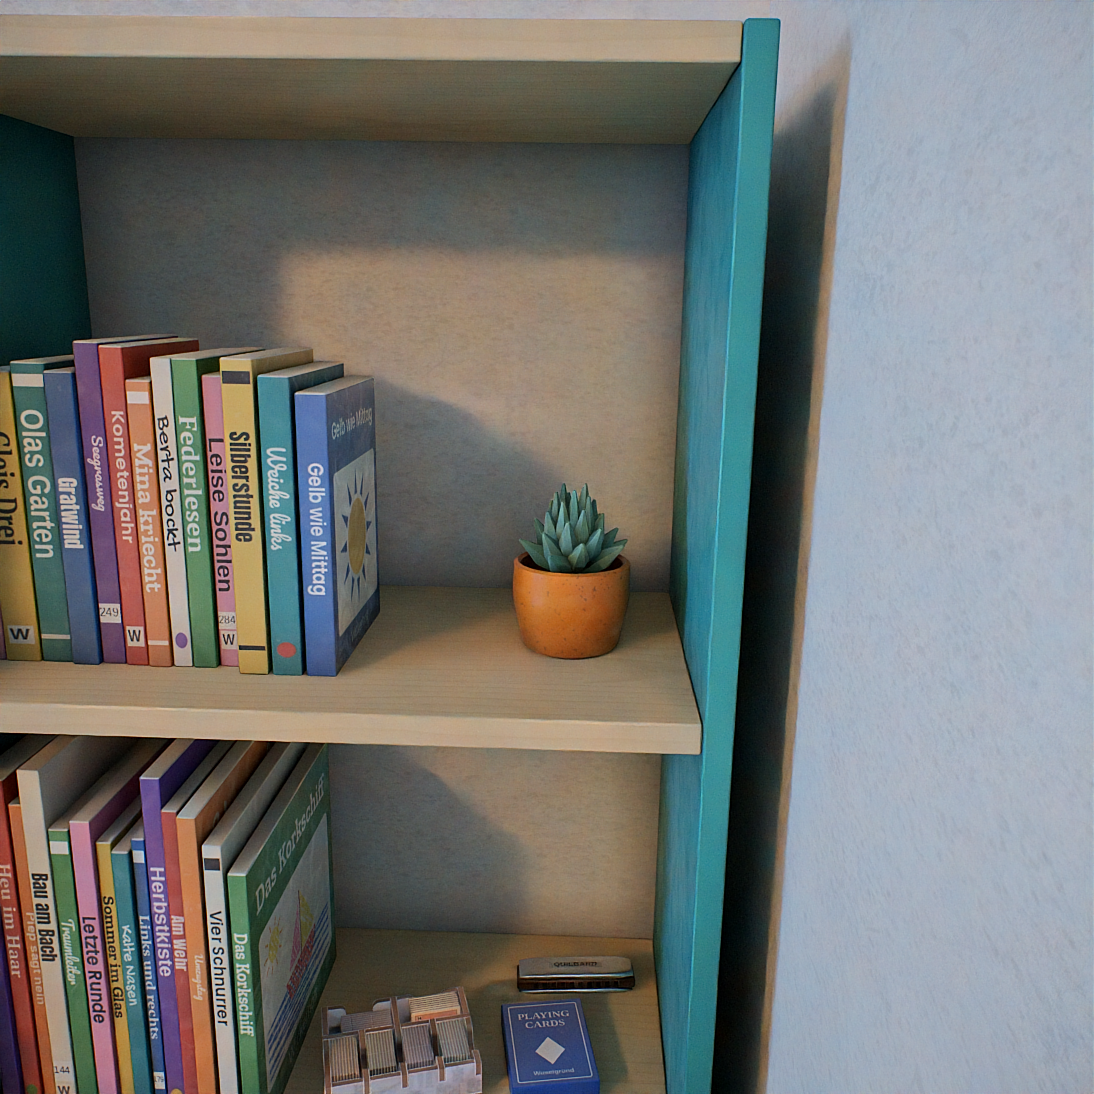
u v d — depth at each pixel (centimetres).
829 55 56.7
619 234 79.4
